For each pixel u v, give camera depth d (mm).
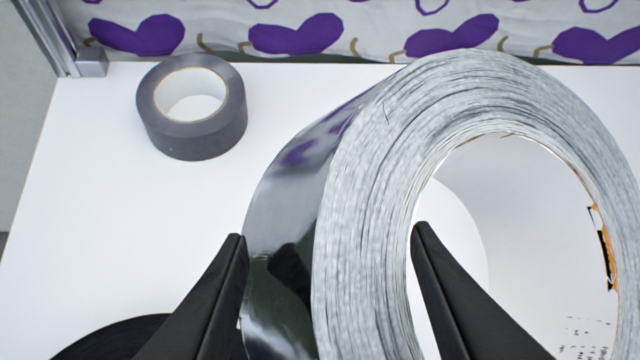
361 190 104
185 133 497
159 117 506
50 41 546
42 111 857
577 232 147
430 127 115
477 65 127
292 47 609
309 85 598
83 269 470
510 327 74
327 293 96
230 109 515
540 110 135
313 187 104
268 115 572
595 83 617
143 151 541
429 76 119
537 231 159
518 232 166
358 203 103
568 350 141
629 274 140
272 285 112
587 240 145
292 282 102
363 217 103
